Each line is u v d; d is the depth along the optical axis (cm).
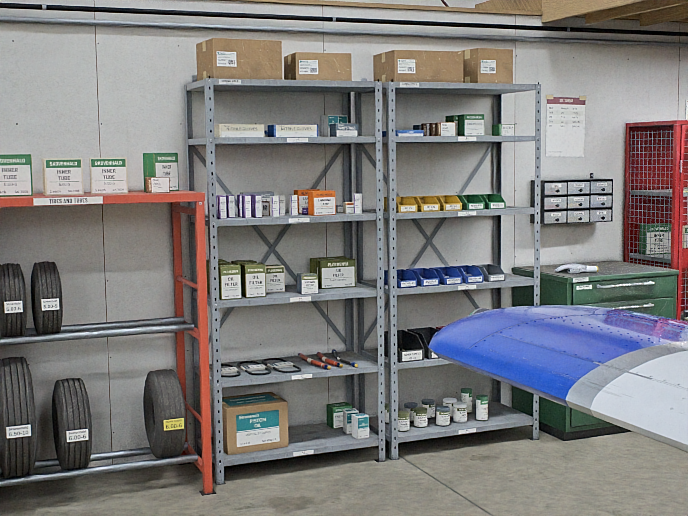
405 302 572.1
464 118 535.0
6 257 486.2
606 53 608.9
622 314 283.7
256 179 531.0
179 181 515.2
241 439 501.5
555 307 281.1
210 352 530.2
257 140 482.0
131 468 476.3
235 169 526.1
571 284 545.1
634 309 562.1
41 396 498.8
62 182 451.4
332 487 484.6
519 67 586.4
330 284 524.8
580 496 467.2
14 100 480.8
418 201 524.9
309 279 503.5
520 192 594.7
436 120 568.7
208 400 473.0
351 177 546.8
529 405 586.4
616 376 216.9
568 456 528.9
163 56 506.1
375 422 556.9
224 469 514.7
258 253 535.3
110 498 473.1
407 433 534.1
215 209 476.8
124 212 505.9
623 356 227.4
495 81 543.5
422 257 573.5
